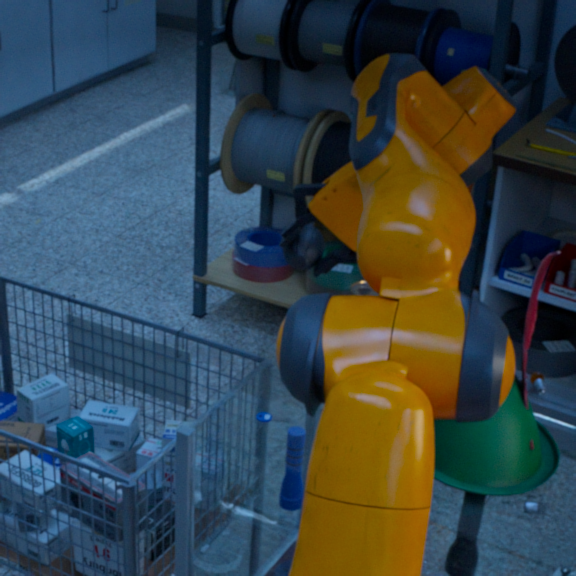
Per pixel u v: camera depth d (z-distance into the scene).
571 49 2.942
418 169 1.091
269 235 3.873
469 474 1.601
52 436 2.406
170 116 5.568
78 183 4.882
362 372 1.006
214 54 6.447
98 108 5.671
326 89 3.748
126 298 4.046
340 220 1.486
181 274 4.192
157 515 2.167
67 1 5.452
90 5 5.613
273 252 3.746
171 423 2.261
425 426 0.969
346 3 3.535
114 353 2.378
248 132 3.590
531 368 3.294
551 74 3.293
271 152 3.559
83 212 4.637
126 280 4.155
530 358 3.278
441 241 1.020
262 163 3.595
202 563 2.939
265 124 3.579
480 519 1.773
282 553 2.256
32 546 2.156
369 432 0.955
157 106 5.691
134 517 1.903
